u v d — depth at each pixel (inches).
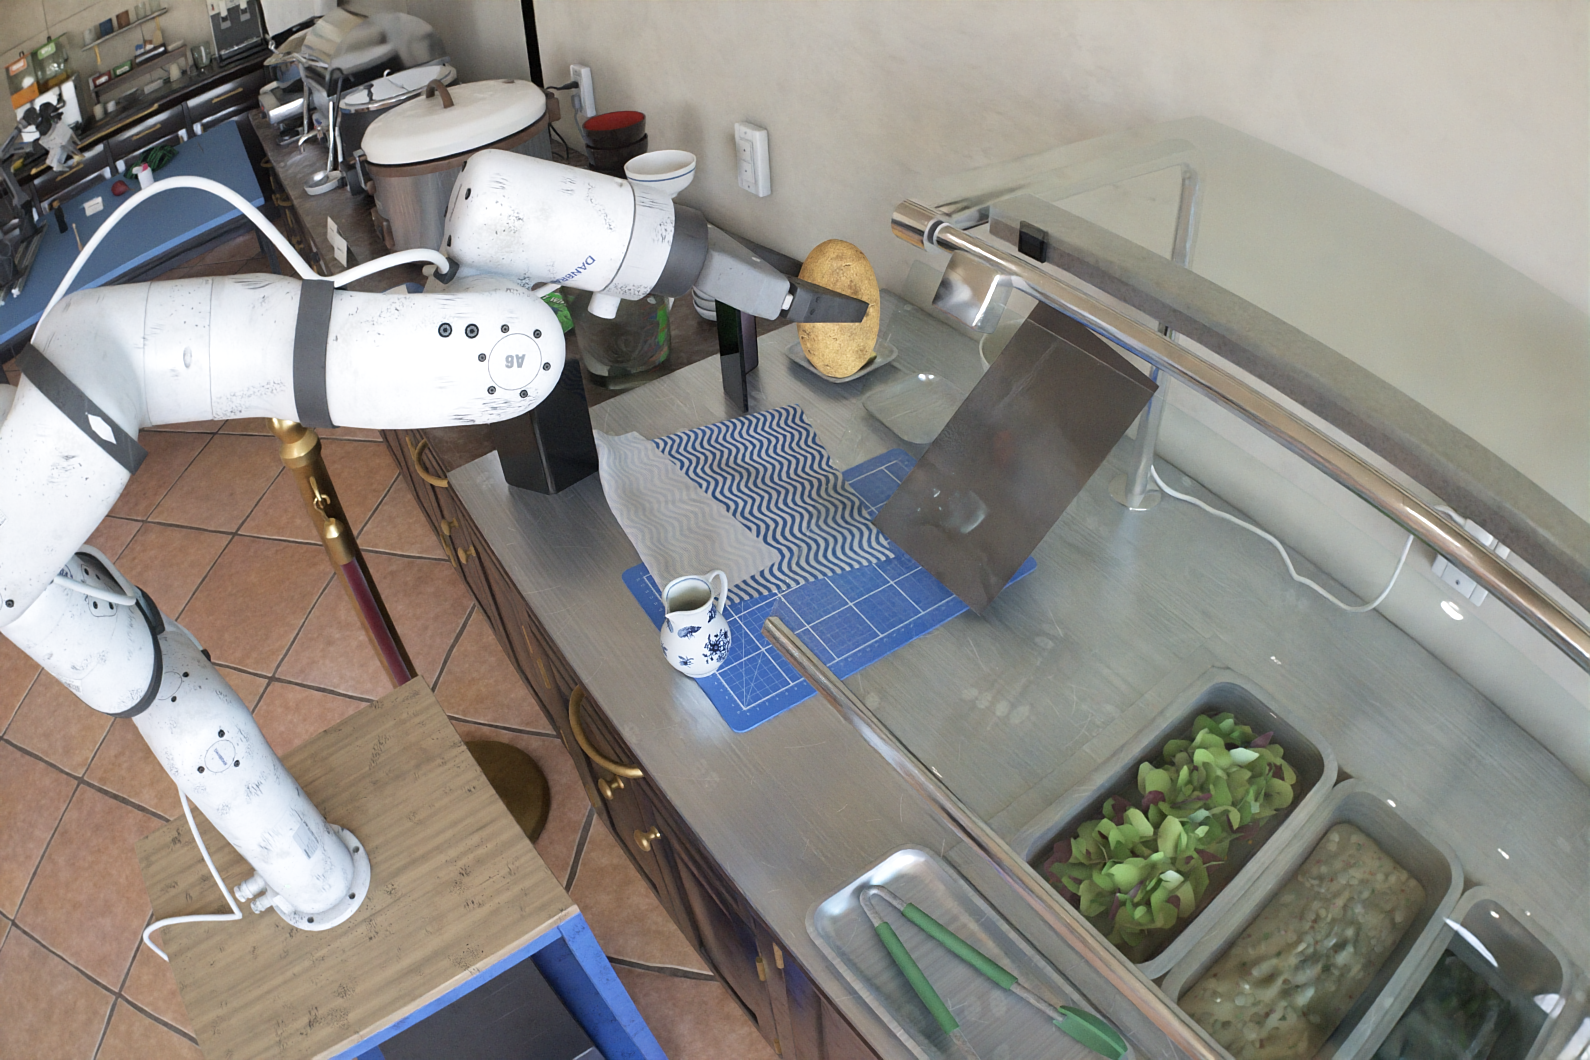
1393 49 23.67
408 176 60.52
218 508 96.51
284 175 91.40
